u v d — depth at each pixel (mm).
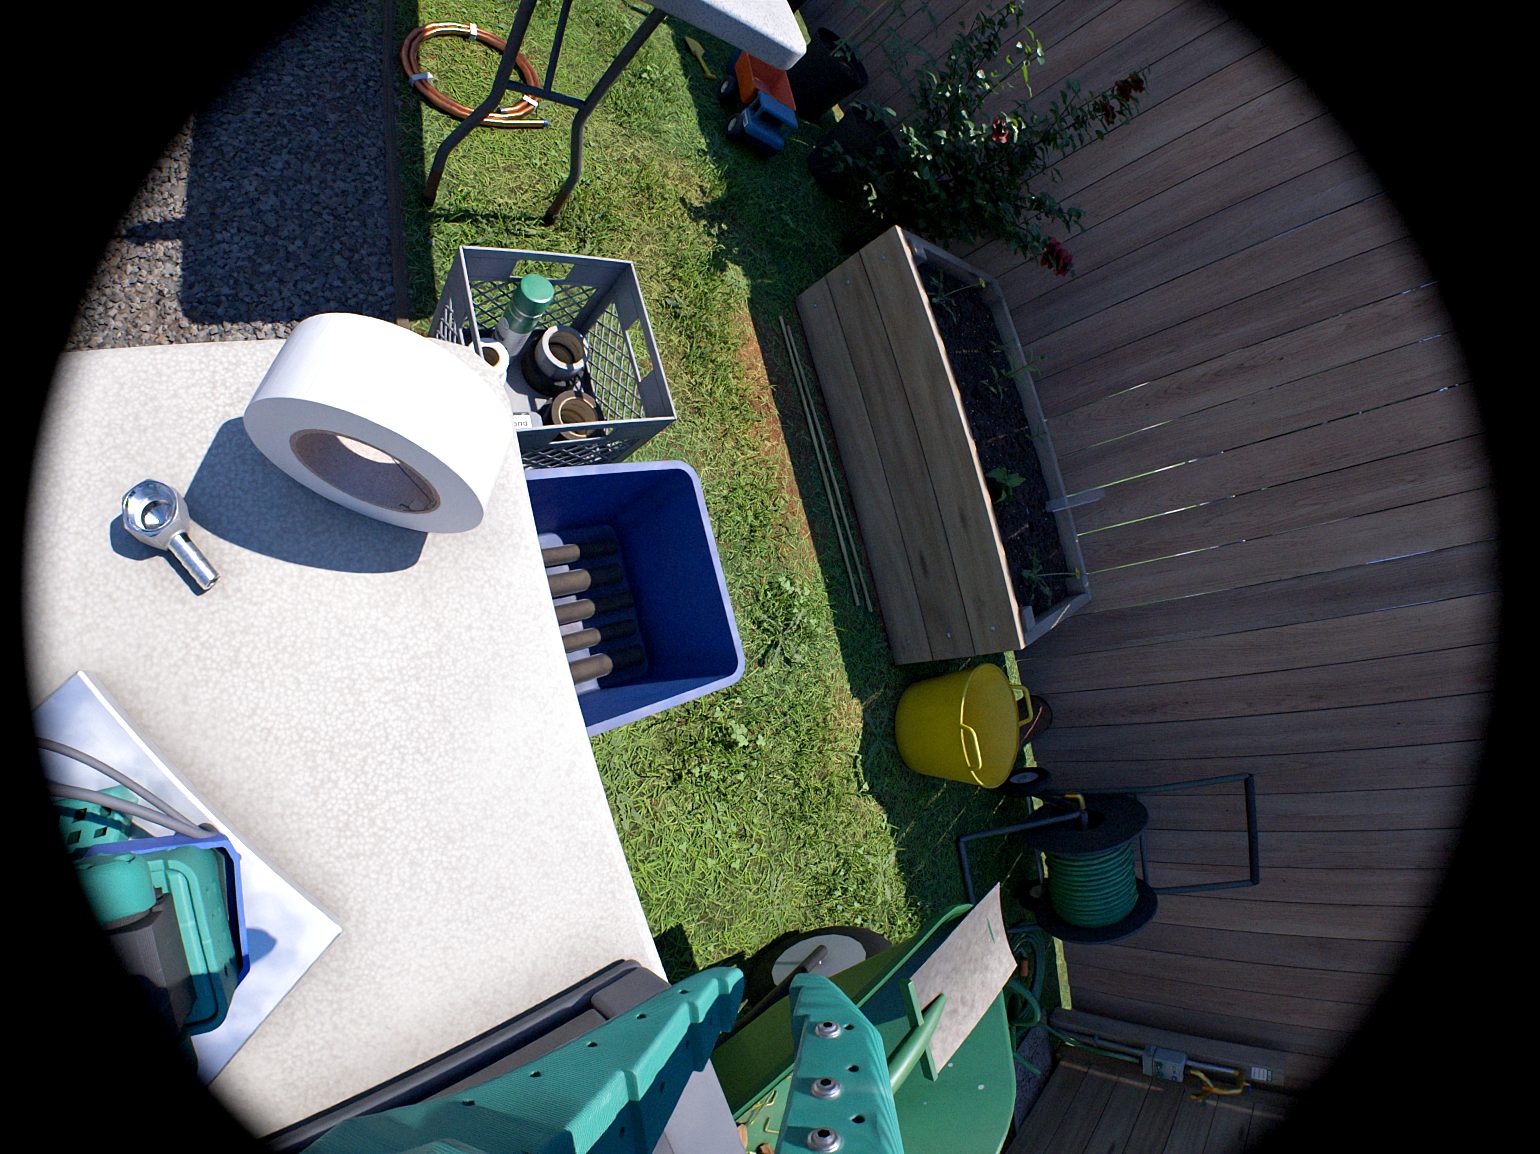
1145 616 1772
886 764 1620
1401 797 1203
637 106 1438
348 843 230
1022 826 1719
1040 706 2016
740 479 1426
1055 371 1843
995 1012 850
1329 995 1356
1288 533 1392
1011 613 1405
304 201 827
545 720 309
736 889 1218
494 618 301
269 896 190
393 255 936
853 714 1564
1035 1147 1663
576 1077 61
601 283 1011
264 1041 182
